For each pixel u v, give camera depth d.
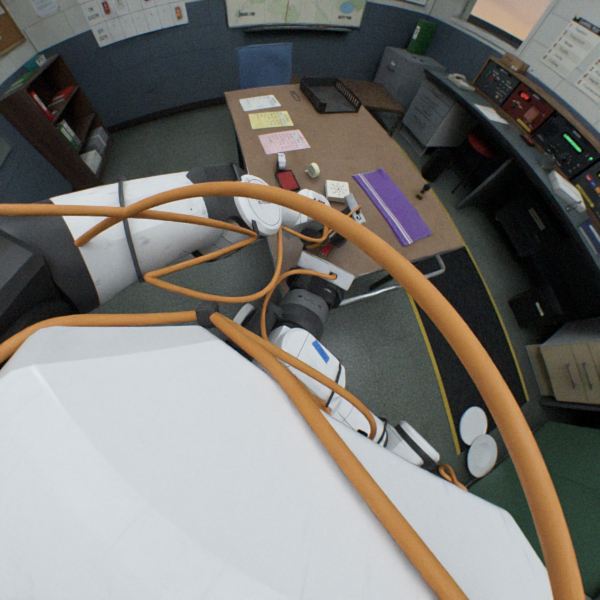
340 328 1.278
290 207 0.063
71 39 1.149
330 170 0.799
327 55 1.887
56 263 0.094
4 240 0.065
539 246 1.110
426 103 1.540
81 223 0.107
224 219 0.204
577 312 0.961
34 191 1.221
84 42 1.218
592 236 0.649
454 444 0.948
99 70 1.490
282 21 1.503
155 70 1.692
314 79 1.043
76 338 0.052
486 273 1.389
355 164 0.815
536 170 0.863
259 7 1.359
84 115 1.685
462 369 1.128
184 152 1.916
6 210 0.061
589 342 0.660
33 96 0.939
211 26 1.451
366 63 1.997
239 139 0.880
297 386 0.062
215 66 1.826
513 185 1.342
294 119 0.941
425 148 1.807
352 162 0.820
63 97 1.271
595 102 0.560
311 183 0.771
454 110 1.353
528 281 1.346
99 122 1.820
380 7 1.395
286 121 0.931
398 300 1.334
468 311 1.278
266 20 1.477
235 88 2.112
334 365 0.248
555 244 1.081
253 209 0.215
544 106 0.815
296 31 1.617
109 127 2.074
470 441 0.932
